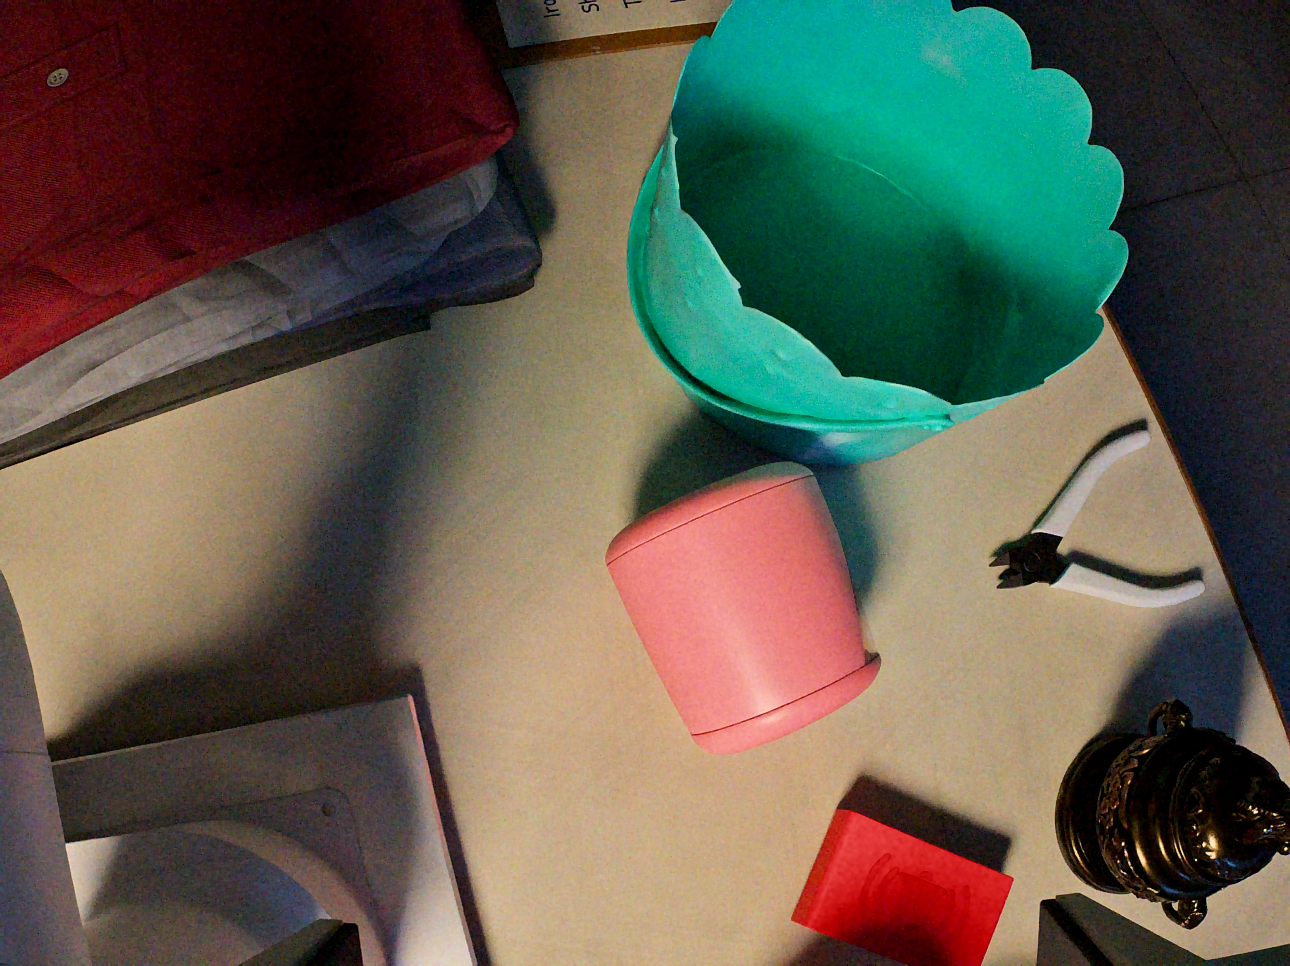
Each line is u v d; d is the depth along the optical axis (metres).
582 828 0.403
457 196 0.378
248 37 0.367
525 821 0.400
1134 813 0.386
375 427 0.424
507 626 0.416
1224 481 1.388
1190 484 0.497
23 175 0.336
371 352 0.431
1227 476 1.392
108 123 0.347
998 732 0.446
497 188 0.411
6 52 0.351
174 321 0.363
